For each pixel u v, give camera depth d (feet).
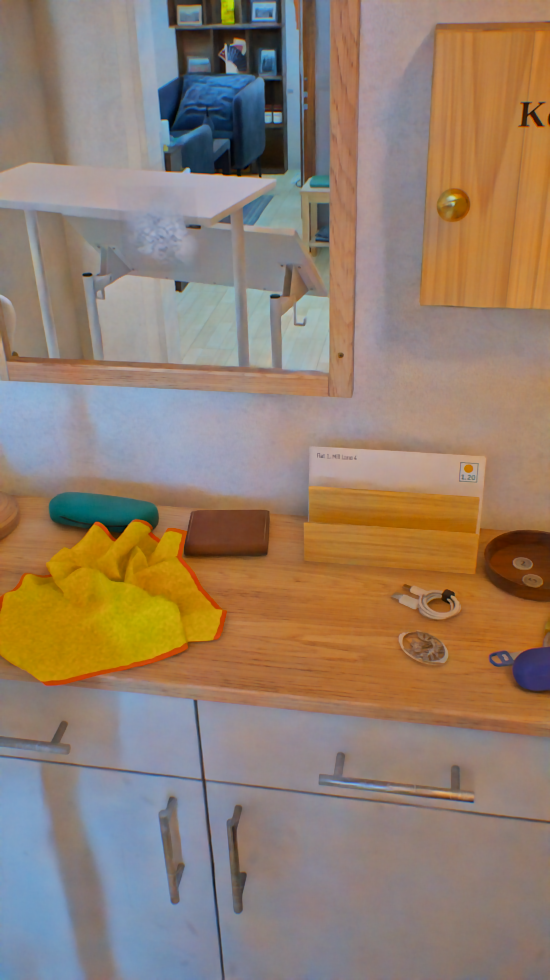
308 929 4.005
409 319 3.720
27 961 4.550
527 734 3.140
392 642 3.470
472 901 3.712
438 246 3.260
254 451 4.172
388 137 3.373
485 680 3.281
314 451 3.989
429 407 3.906
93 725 3.561
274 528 4.156
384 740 3.328
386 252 3.594
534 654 3.191
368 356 3.834
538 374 3.745
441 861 3.618
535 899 3.638
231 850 3.583
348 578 3.820
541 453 3.926
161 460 4.286
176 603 3.527
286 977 4.226
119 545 3.867
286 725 3.376
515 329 3.664
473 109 3.009
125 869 4.011
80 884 4.129
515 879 3.597
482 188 3.132
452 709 3.165
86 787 3.765
